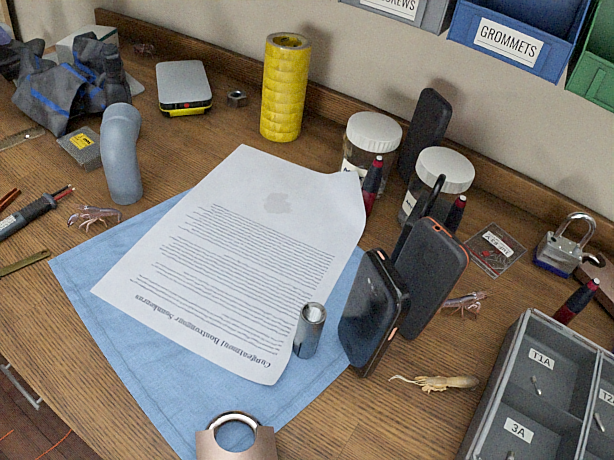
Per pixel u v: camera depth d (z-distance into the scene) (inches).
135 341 14.48
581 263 18.91
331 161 23.17
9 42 24.11
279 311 16.11
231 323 15.49
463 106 21.58
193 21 28.09
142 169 20.96
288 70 20.64
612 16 14.52
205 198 19.91
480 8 12.48
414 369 15.08
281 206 20.15
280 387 14.02
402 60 21.96
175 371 13.93
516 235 20.85
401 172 22.63
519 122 20.32
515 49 12.62
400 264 14.56
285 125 23.05
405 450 12.94
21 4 38.80
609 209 19.89
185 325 15.19
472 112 21.49
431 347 15.81
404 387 14.55
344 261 18.24
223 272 17.06
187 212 19.11
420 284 13.97
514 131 20.75
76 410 12.46
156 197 19.69
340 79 24.79
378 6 14.34
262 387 13.94
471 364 15.43
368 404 13.98
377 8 14.41
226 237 18.35
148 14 29.96
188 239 18.04
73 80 20.85
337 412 13.67
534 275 19.04
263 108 22.91
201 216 19.05
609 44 15.24
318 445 12.83
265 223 19.24
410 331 15.37
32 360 13.35
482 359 15.62
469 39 13.21
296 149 23.56
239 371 14.20
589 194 20.15
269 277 17.17
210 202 19.76
